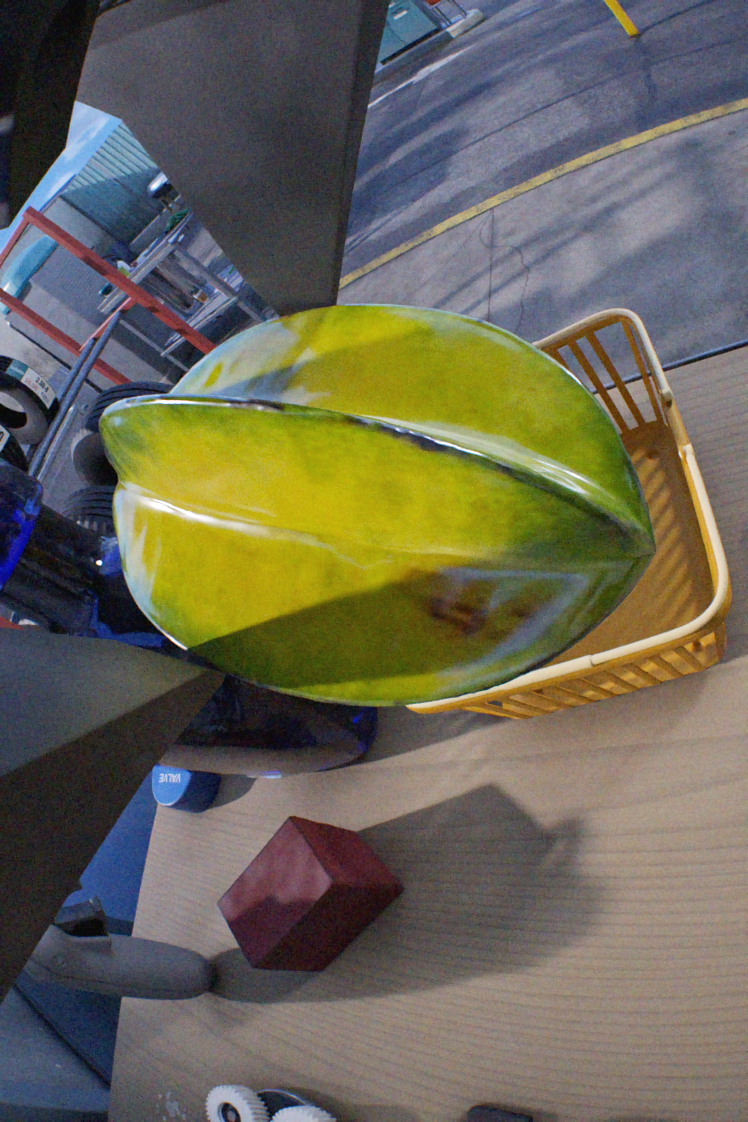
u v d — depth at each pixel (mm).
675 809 225
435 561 87
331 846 291
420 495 79
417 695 85
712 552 191
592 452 85
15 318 3654
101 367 2307
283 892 273
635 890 217
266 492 92
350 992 272
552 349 294
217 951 343
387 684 86
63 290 3514
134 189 9393
